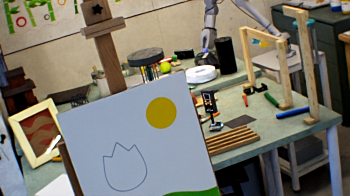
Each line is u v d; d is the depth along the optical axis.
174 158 1.649
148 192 1.630
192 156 1.669
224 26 4.556
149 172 1.626
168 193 1.652
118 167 1.592
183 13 4.408
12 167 2.886
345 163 3.565
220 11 4.507
